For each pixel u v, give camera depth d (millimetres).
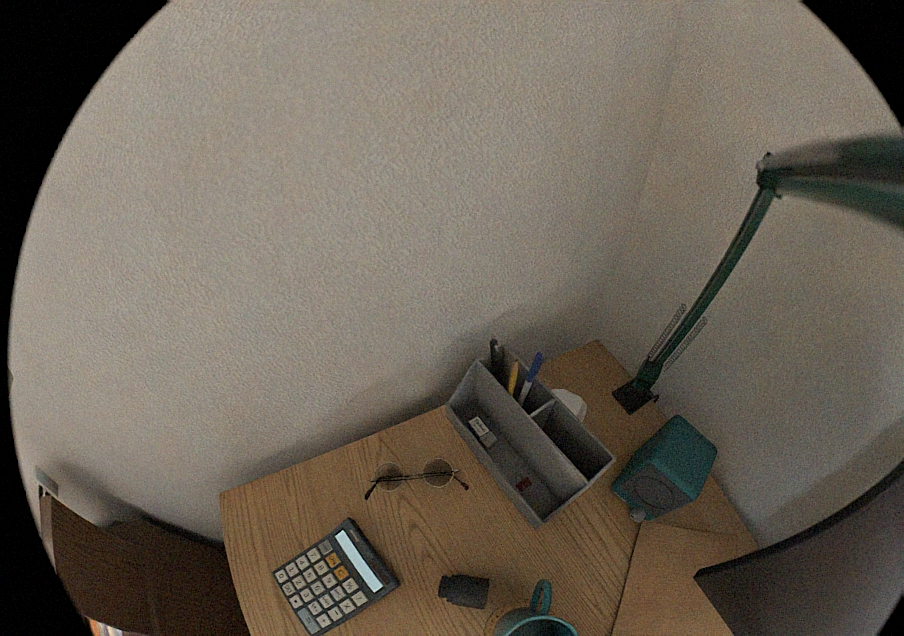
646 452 325
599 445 319
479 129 222
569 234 383
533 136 249
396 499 364
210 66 60
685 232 347
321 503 346
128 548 158
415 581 296
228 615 335
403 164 218
